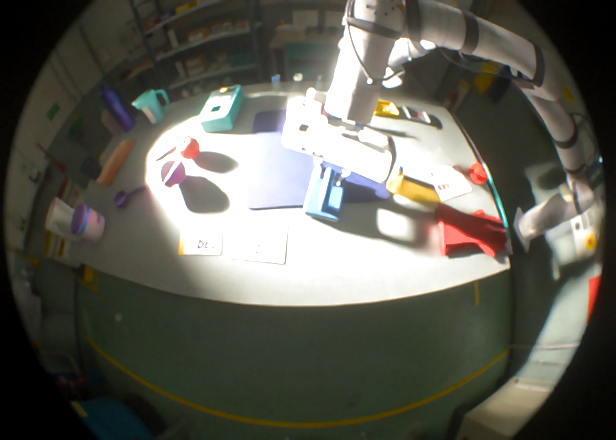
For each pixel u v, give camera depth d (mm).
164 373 806
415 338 958
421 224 349
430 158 422
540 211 234
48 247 469
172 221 353
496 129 1153
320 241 338
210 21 1034
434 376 809
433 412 651
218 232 343
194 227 347
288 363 930
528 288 755
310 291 304
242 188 382
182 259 322
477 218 336
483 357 780
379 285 306
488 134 1301
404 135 451
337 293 302
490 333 862
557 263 439
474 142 1573
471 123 1544
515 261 1005
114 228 344
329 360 937
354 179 385
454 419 524
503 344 773
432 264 316
